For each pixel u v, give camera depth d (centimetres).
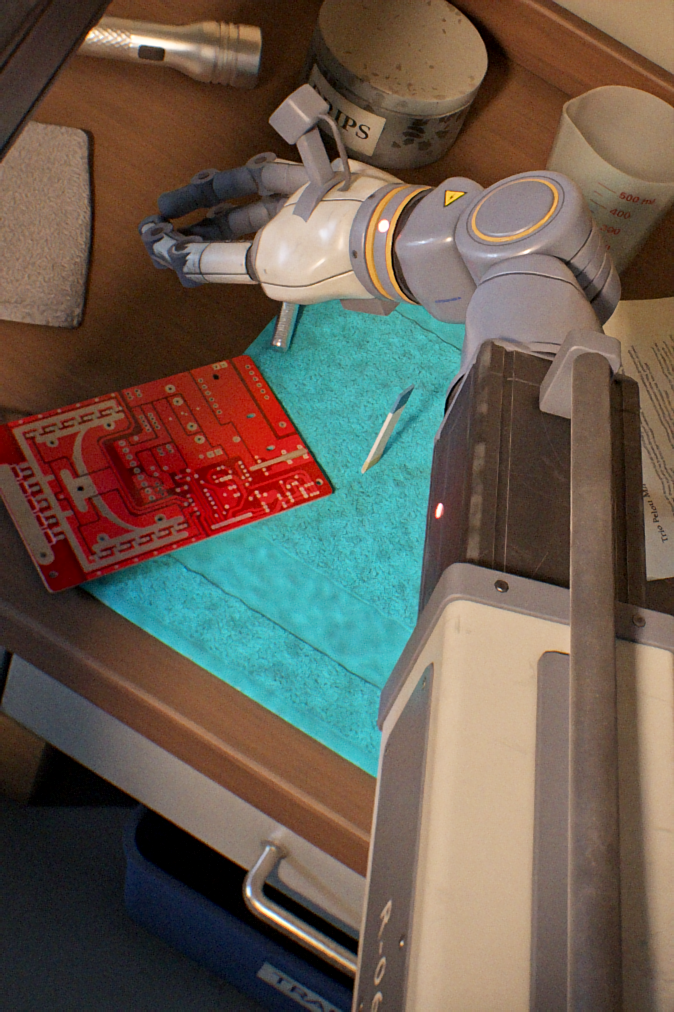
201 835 97.0
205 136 111.5
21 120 55.3
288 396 99.4
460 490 61.2
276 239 80.7
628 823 50.2
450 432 66.3
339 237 79.6
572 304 69.2
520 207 73.4
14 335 95.6
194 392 96.8
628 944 47.2
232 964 140.1
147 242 87.1
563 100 128.0
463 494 60.5
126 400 95.0
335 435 98.9
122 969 142.3
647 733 53.0
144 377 97.0
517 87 127.0
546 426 62.8
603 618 51.9
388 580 93.7
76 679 86.0
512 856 47.9
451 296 77.3
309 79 114.2
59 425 92.4
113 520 89.4
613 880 45.2
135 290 100.9
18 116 54.4
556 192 73.8
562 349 62.2
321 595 91.4
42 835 147.1
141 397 95.4
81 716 94.1
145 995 141.6
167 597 88.0
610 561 54.0
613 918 44.3
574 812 46.9
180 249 84.8
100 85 111.0
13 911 142.1
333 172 81.9
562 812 49.3
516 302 68.9
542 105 126.7
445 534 61.5
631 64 124.3
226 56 112.1
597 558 53.7
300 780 84.5
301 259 80.0
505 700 51.9
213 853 151.1
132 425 93.9
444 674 52.2
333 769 85.6
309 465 95.9
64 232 100.1
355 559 93.8
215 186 88.9
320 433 98.5
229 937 135.7
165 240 86.9
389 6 116.2
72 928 143.0
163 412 95.2
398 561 94.7
